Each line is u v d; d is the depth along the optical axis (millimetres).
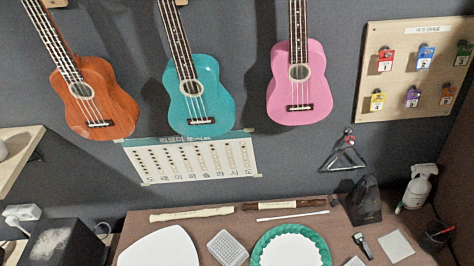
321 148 1125
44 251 1025
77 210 1283
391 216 1223
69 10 720
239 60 850
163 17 664
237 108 966
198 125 873
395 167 1239
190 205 1314
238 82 900
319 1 755
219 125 878
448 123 1087
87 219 1335
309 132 1063
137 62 830
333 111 1006
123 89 885
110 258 1261
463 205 1041
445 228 1098
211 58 796
